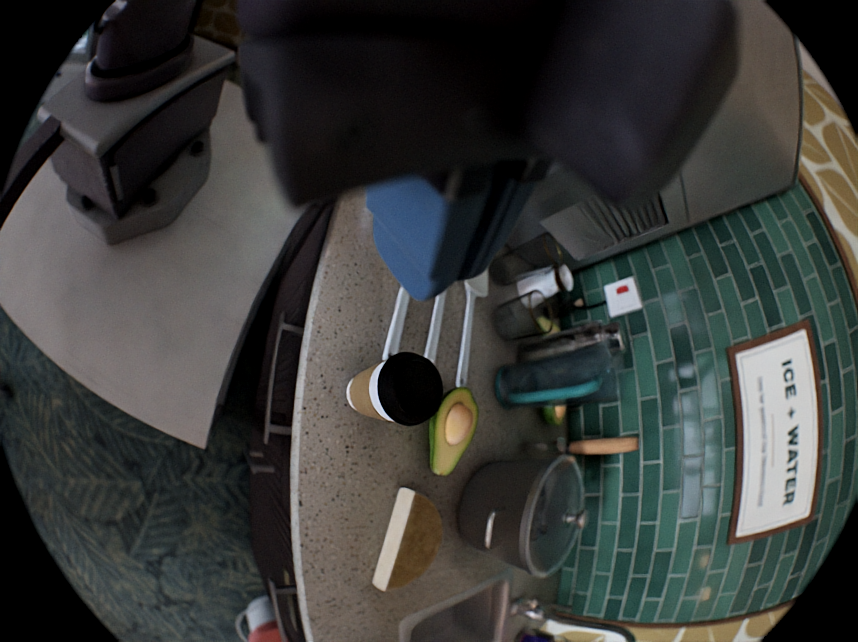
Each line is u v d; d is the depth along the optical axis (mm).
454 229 64
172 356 217
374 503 275
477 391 442
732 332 376
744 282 364
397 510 281
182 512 555
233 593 519
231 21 708
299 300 500
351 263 347
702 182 342
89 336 137
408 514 267
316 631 157
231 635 375
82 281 133
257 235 323
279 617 195
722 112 194
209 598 433
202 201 270
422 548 263
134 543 331
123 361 169
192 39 99
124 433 495
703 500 318
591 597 389
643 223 507
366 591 220
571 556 488
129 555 280
